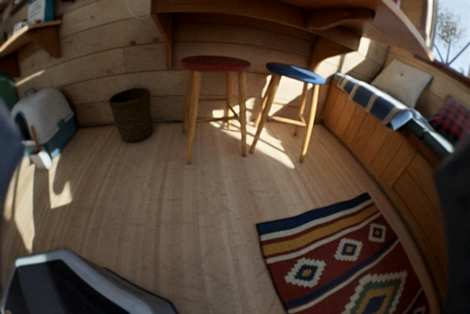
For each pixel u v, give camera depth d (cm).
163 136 89.5
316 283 36.0
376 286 29.9
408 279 26.4
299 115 93.4
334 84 100.9
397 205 58.9
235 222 54.3
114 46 64.3
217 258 42.9
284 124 118.2
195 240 46.8
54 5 27.4
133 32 63.2
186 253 42.6
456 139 33.2
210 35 75.1
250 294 34.1
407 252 37.7
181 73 85.6
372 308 23.1
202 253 43.5
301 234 51.3
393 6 14.7
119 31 59.9
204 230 50.2
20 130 43.5
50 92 51.3
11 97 37.2
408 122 50.2
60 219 35.8
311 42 84.9
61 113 62.4
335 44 68.4
